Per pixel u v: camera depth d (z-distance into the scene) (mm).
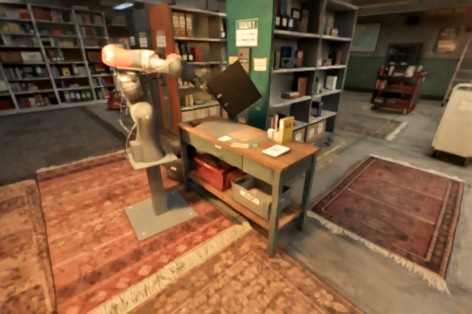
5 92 5012
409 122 4978
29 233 1840
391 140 3919
